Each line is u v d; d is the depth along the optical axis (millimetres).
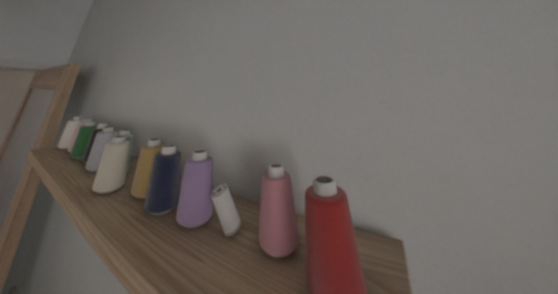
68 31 1395
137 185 309
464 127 225
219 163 384
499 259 166
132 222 242
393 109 276
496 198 185
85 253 472
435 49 277
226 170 370
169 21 719
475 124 220
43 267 547
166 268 175
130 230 226
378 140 269
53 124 632
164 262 182
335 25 383
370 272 165
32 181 543
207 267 178
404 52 299
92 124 519
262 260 187
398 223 217
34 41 1203
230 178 358
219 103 450
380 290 147
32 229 686
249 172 345
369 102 297
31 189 536
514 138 197
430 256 191
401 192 230
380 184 244
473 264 173
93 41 1157
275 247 190
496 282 160
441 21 287
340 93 326
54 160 440
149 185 281
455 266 178
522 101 205
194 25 624
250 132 380
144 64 699
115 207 274
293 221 210
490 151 203
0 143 1522
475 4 270
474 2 272
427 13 303
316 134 317
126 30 917
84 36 1328
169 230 231
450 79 253
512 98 211
